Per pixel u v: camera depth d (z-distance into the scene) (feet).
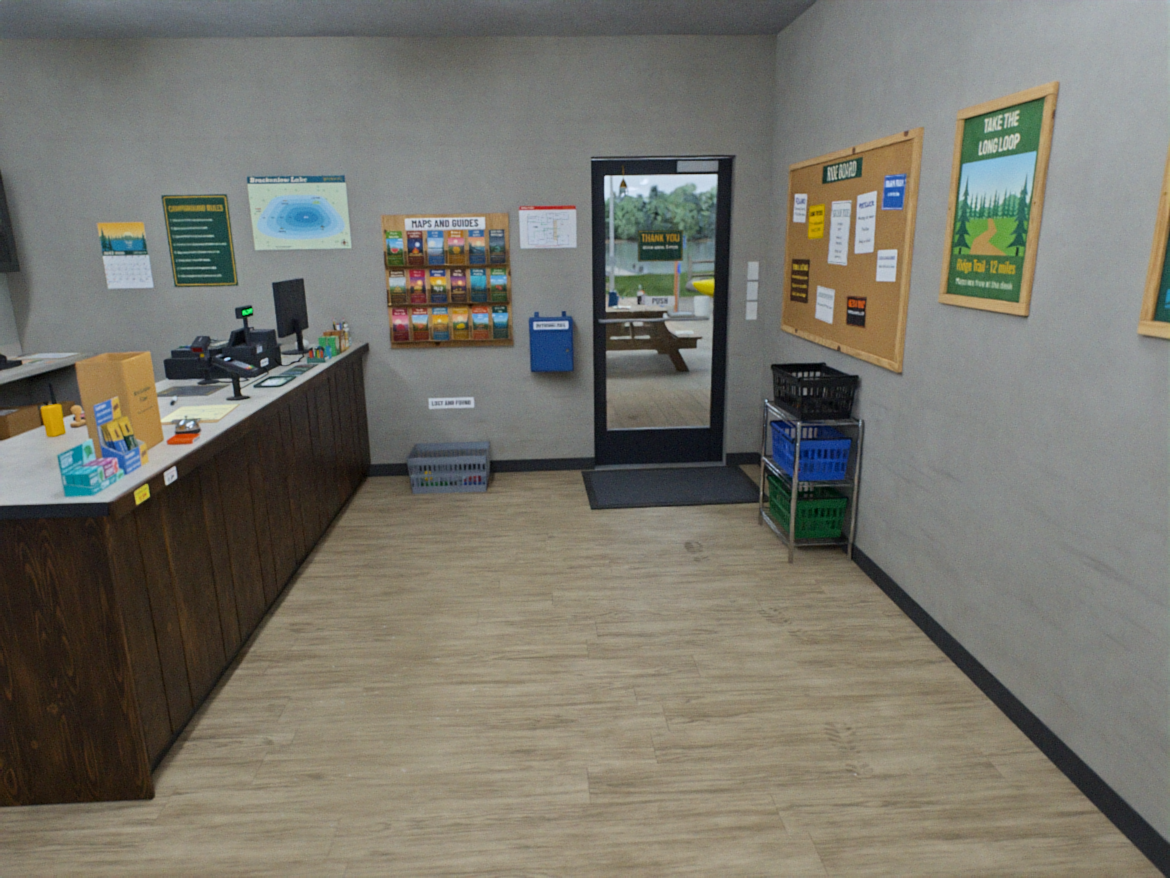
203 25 13.932
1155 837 6.280
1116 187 6.515
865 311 11.459
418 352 16.496
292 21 13.780
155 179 15.343
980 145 8.437
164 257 15.727
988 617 8.590
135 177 15.314
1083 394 6.984
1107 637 6.777
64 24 13.715
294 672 9.369
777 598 11.054
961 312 8.950
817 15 13.121
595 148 15.641
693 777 7.428
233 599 9.256
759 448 17.384
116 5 12.687
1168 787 6.157
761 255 16.365
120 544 6.832
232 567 9.239
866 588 11.316
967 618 9.018
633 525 13.953
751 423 17.300
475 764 7.667
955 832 6.691
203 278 15.855
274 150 15.326
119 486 6.848
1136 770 6.488
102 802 7.235
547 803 7.120
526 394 16.855
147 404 8.075
